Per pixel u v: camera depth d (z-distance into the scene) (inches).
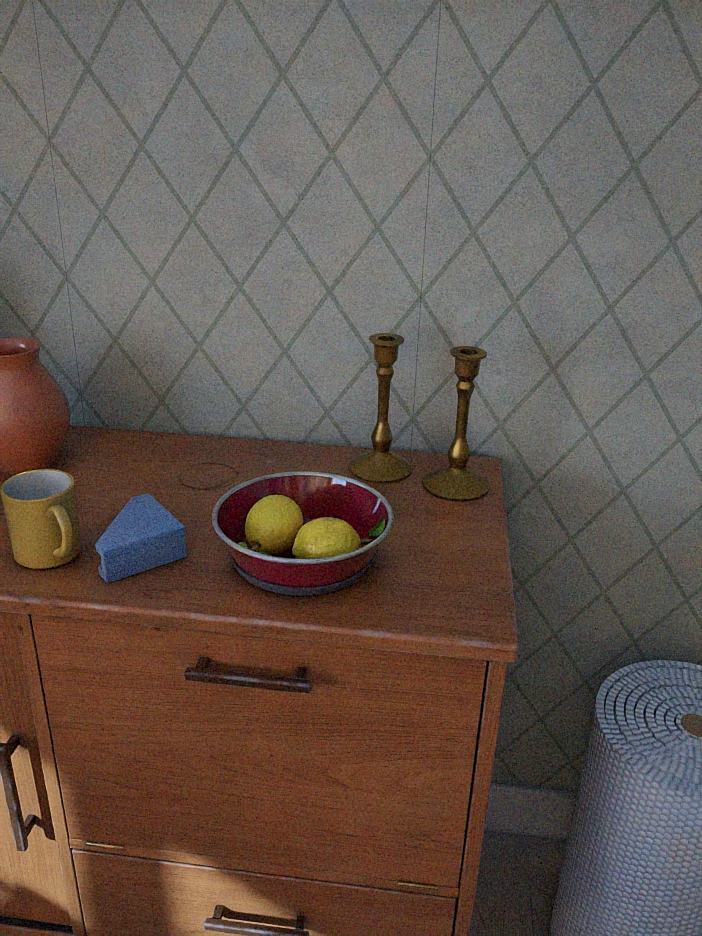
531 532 52.72
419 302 47.17
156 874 43.35
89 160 45.98
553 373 48.01
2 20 43.39
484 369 48.42
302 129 43.90
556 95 41.72
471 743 36.79
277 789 39.54
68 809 41.99
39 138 45.79
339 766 38.39
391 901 42.01
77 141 45.61
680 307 45.50
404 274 46.58
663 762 44.48
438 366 48.68
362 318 47.99
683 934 46.81
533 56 41.09
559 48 40.80
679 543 51.77
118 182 46.31
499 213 44.52
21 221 47.97
